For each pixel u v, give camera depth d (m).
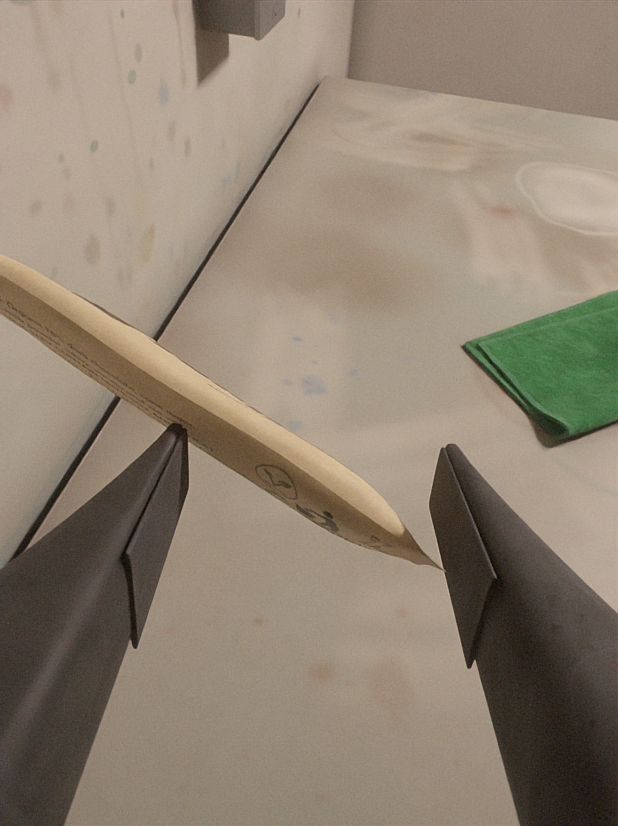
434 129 0.737
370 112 0.760
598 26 0.961
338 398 0.406
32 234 0.281
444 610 0.307
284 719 0.266
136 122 0.357
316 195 0.599
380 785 0.251
